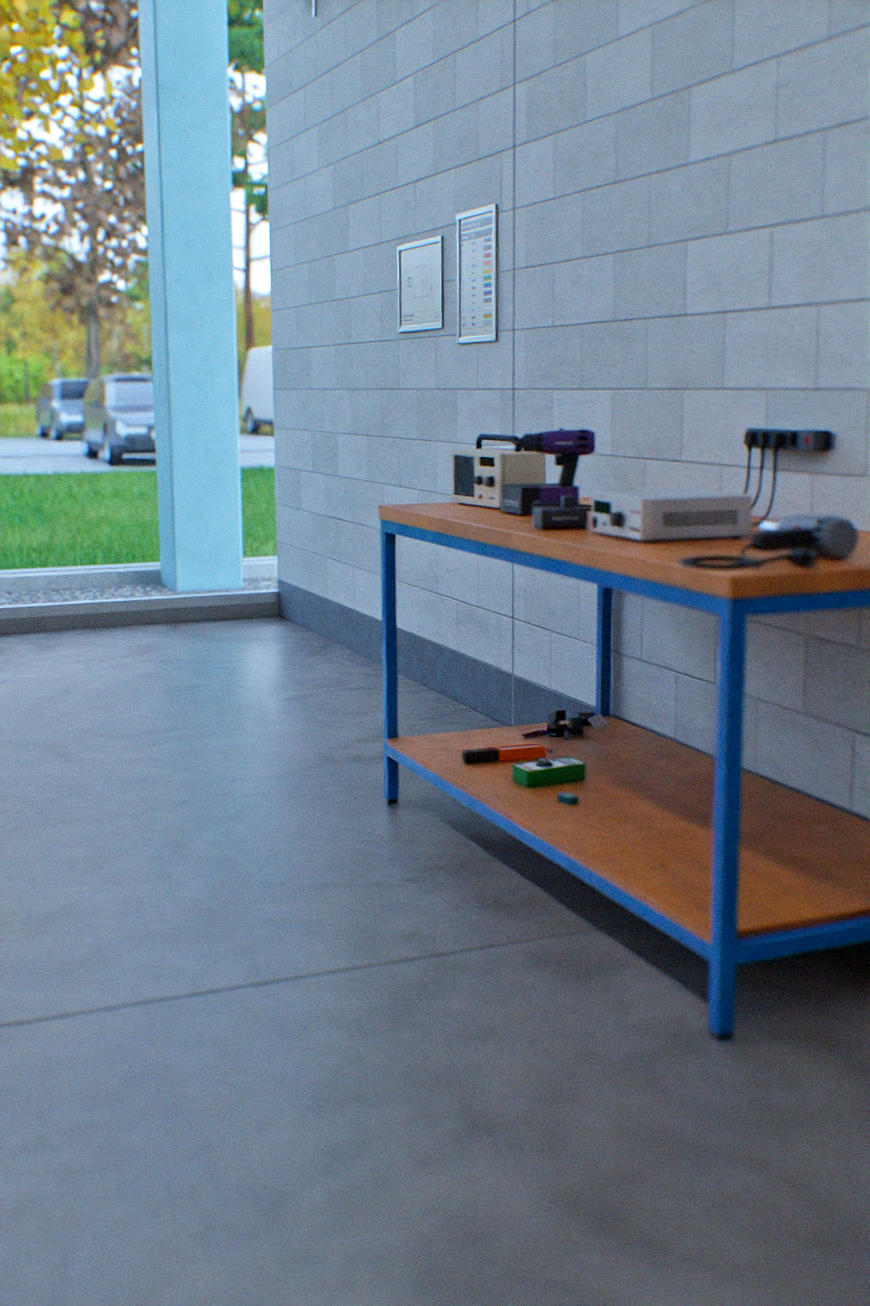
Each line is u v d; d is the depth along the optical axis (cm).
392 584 427.7
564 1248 212.4
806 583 269.1
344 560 693.6
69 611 758.9
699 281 401.5
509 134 501.4
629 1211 221.8
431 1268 207.8
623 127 432.4
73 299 3892.9
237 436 933.3
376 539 651.3
